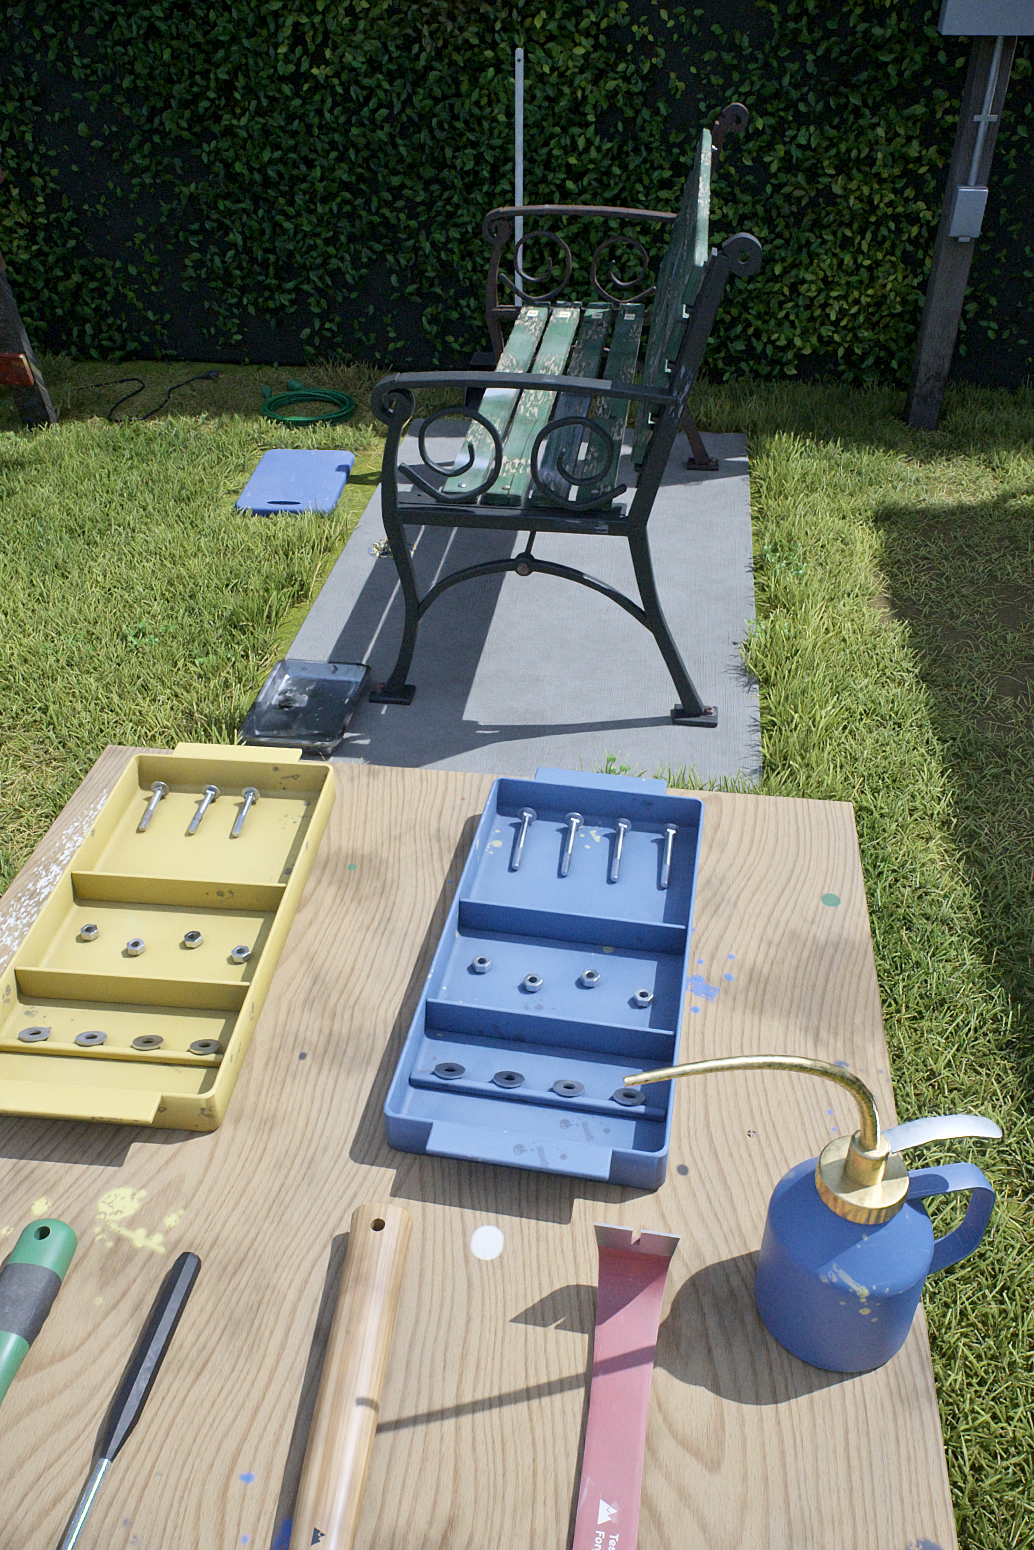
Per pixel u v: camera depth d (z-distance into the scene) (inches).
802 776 89.66
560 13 136.37
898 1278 23.07
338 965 33.59
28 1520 22.46
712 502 129.75
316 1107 29.78
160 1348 24.52
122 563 115.28
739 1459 23.27
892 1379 24.48
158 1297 25.88
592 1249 26.74
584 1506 22.38
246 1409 24.02
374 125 146.80
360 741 94.79
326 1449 22.47
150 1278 26.23
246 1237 26.99
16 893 35.95
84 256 159.98
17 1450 23.43
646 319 126.89
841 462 134.66
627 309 125.88
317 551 118.70
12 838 85.41
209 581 112.65
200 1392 24.29
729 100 140.52
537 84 141.70
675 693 100.16
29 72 148.54
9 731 96.50
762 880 36.35
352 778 40.41
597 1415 23.67
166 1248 26.79
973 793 88.62
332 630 108.41
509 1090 29.68
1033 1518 49.87
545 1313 25.57
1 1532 22.30
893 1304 23.29
